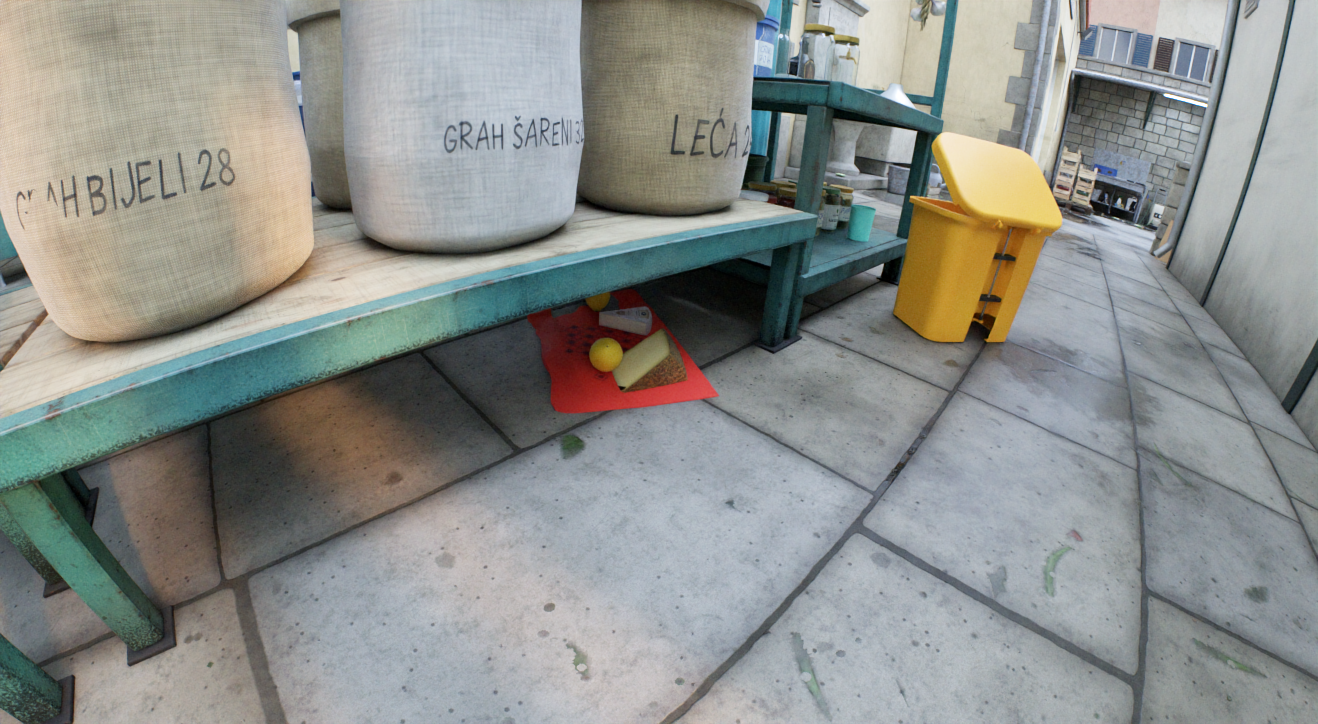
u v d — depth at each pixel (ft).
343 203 2.484
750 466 2.264
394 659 1.272
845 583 1.663
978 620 1.475
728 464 2.271
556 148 1.742
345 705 1.103
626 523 1.909
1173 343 4.266
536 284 1.651
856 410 2.735
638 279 2.001
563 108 1.726
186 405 0.950
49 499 0.765
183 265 0.988
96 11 0.601
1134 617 1.373
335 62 2.046
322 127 2.203
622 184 2.363
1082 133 25.807
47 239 0.711
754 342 3.417
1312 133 3.135
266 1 0.993
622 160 2.290
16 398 0.706
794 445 2.422
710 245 2.252
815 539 1.863
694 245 2.170
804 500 2.067
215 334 1.088
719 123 2.281
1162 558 1.617
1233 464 2.215
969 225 3.163
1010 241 3.382
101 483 1.610
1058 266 7.075
